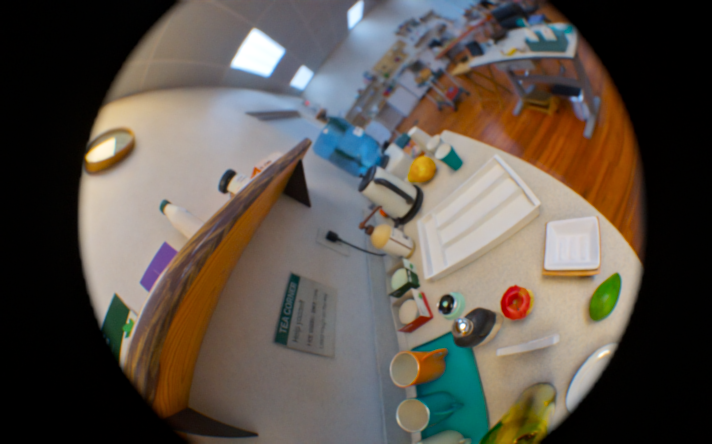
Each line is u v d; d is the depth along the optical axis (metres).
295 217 0.608
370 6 2.555
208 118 0.681
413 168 0.673
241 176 0.358
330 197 0.874
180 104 0.561
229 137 0.694
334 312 0.418
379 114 4.843
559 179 0.717
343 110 4.571
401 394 0.285
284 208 0.605
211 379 0.128
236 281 0.314
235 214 0.229
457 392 0.202
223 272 0.243
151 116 0.325
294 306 0.362
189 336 0.115
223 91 1.198
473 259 0.366
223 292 0.275
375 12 2.847
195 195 0.369
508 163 0.372
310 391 0.222
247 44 1.104
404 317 0.413
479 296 0.310
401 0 2.476
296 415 0.163
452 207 0.509
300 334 0.316
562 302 0.139
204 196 0.393
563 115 0.658
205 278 0.159
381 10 2.791
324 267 0.520
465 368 0.230
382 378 0.309
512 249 0.289
